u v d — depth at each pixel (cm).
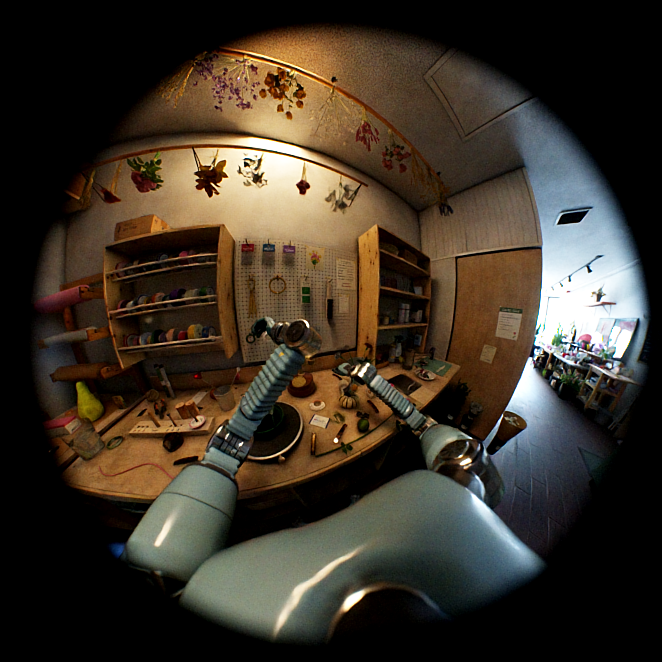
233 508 7.0
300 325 23.7
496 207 42.2
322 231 75.4
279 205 57.4
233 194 41.5
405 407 35.3
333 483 61.6
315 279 78.7
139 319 29.0
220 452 13.6
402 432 71.6
